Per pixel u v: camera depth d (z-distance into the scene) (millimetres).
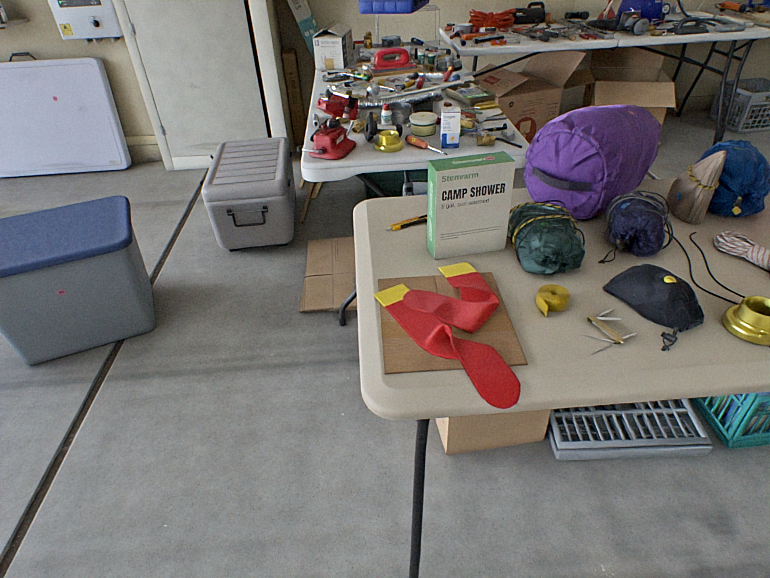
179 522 1421
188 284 2368
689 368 824
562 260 1015
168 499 1480
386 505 1436
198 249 2622
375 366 862
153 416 1735
